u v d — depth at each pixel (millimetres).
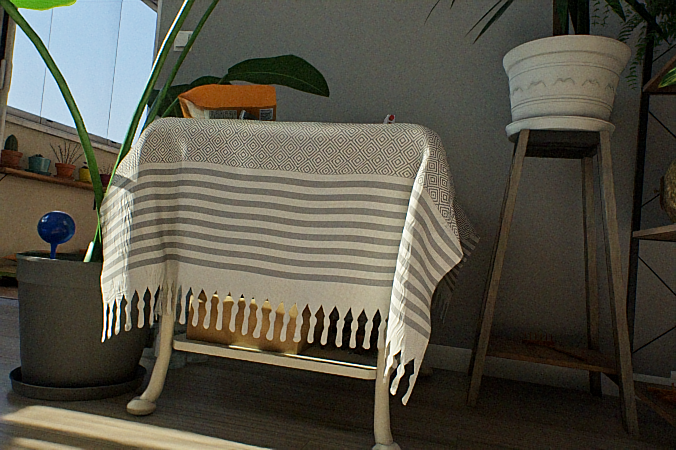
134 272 1010
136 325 1198
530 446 1102
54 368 1116
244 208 1000
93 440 923
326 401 1273
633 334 1538
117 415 1054
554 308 1719
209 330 1103
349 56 1960
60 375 1120
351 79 1951
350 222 950
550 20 1792
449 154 1841
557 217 1738
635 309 1662
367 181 949
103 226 1082
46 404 1084
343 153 961
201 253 1011
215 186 1021
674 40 1603
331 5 1993
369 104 1927
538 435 1179
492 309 1379
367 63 1941
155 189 1056
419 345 858
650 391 1400
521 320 1741
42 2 726
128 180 1048
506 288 1760
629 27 1561
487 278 1680
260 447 955
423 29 1898
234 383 1356
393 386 855
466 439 1103
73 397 1113
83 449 884
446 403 1359
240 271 992
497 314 1761
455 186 1827
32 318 1121
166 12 2170
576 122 1401
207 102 1088
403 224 948
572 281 1712
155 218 1043
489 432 1164
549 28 1791
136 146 1059
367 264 943
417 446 1034
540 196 1756
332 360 1038
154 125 1065
